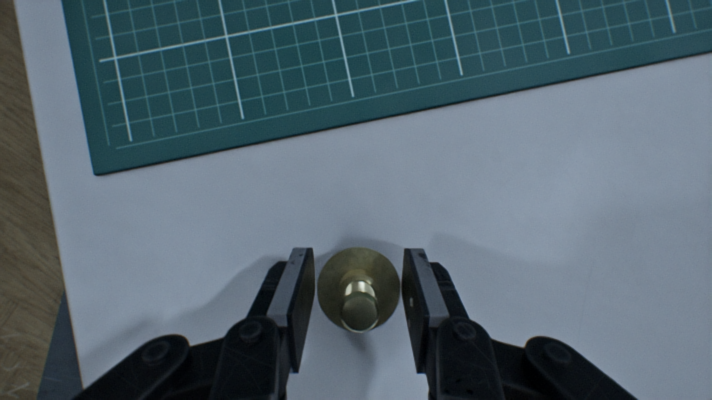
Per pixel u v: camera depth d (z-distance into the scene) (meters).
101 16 0.133
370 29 0.135
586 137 0.138
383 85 0.134
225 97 0.133
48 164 0.134
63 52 0.136
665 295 0.136
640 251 0.137
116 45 0.133
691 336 0.136
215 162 0.135
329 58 0.134
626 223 0.137
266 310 0.084
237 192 0.135
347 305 0.087
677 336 0.136
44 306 0.855
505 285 0.135
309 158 0.136
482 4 0.136
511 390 0.065
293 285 0.088
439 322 0.079
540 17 0.136
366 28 0.135
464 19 0.136
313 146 0.136
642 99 0.139
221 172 0.135
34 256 0.859
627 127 0.138
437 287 0.088
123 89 0.133
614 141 0.138
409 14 0.135
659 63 0.139
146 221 0.134
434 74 0.135
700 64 0.140
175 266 0.134
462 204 0.136
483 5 0.136
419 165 0.136
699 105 0.139
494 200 0.136
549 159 0.137
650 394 0.135
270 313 0.078
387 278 0.120
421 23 0.135
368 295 0.089
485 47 0.135
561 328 0.135
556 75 0.135
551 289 0.136
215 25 0.134
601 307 0.136
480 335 0.070
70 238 0.133
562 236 0.136
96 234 0.133
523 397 0.064
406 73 0.135
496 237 0.136
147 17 0.134
